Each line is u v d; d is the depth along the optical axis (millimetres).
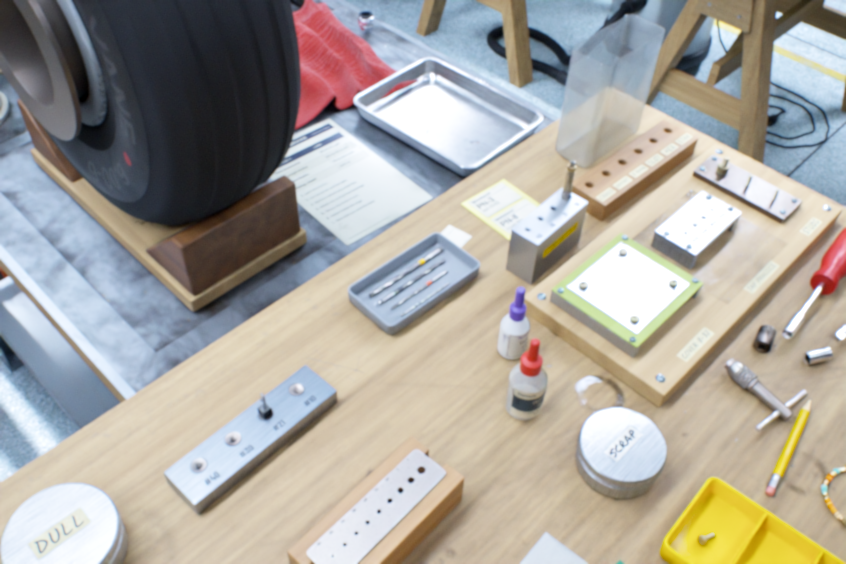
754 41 1916
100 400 1474
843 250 769
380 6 2888
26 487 607
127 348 801
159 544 580
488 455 638
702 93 2118
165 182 705
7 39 771
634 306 703
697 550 585
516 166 885
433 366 696
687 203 792
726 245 783
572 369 698
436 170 1003
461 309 741
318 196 962
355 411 662
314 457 632
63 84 682
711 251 777
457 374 691
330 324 725
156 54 606
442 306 743
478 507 607
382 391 677
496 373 693
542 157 897
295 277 873
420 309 722
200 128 652
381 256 785
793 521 605
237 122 670
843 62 2728
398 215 943
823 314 749
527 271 757
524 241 737
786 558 583
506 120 1075
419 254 784
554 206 764
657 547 589
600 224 825
